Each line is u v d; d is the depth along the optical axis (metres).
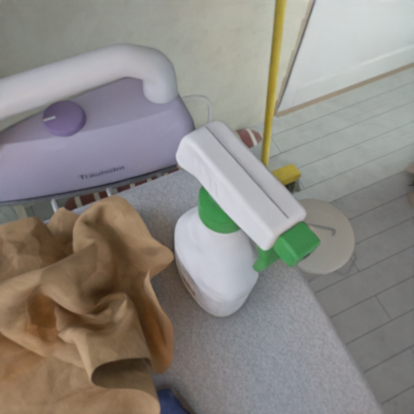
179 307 0.388
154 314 0.366
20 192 0.431
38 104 0.360
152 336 0.367
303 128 1.567
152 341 0.366
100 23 0.891
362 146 1.543
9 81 0.346
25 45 0.858
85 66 0.357
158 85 0.405
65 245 0.409
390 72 1.718
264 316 0.388
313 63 1.430
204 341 0.375
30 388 0.348
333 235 1.087
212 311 0.366
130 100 0.427
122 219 0.372
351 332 1.229
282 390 0.360
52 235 0.375
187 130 0.436
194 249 0.301
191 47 1.068
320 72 1.500
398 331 1.239
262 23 1.113
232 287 0.300
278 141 1.534
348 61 1.523
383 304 1.273
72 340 0.312
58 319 0.347
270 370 0.367
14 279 0.302
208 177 0.212
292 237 0.187
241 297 0.323
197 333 0.378
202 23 1.022
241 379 0.362
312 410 0.354
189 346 0.373
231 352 0.372
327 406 0.356
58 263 0.317
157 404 0.290
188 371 0.363
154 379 0.359
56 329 0.357
